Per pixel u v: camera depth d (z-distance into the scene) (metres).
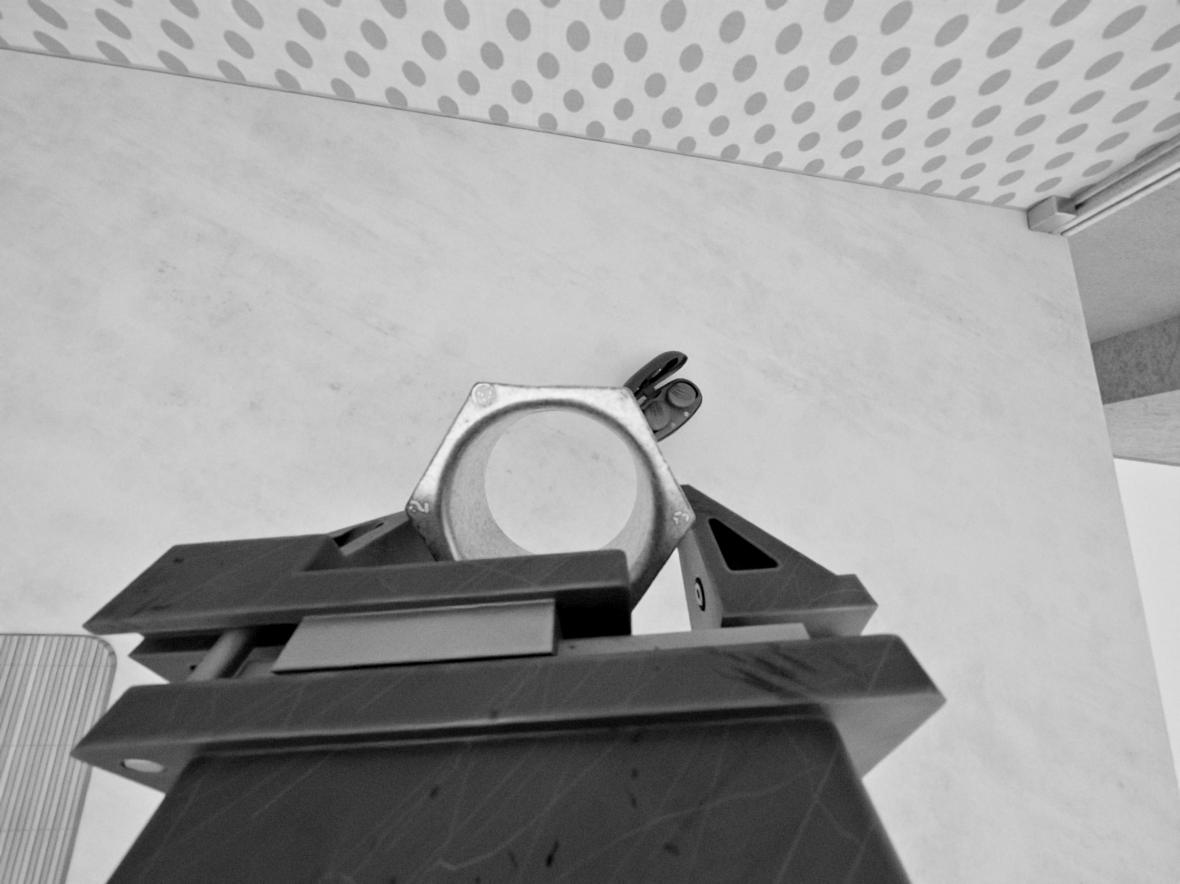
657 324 0.380
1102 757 0.360
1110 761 0.361
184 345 0.321
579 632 0.063
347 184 0.365
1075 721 0.363
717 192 0.418
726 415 0.373
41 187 0.328
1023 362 0.431
